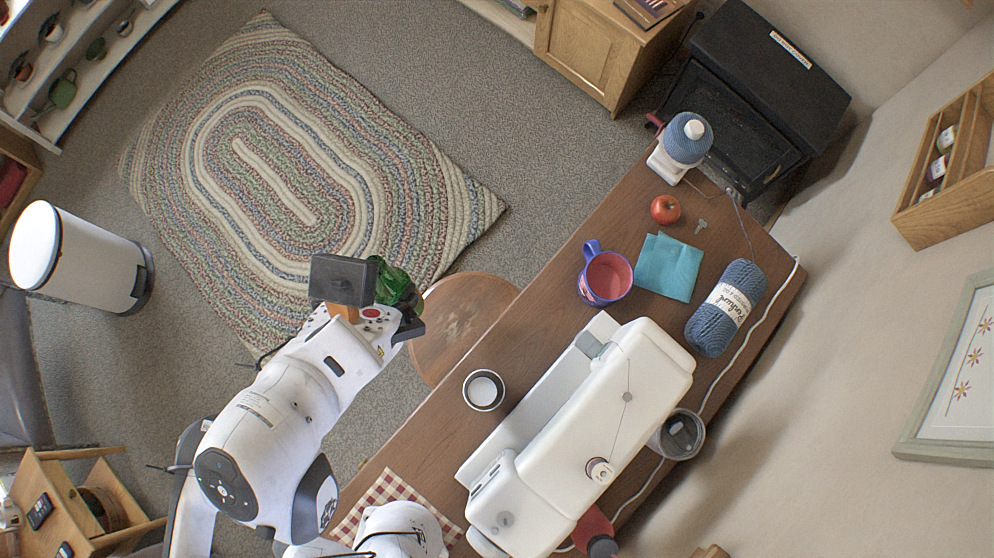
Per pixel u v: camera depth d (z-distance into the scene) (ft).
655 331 2.384
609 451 2.260
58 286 4.239
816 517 1.635
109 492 4.730
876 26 3.684
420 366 4.234
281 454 1.257
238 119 6.271
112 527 4.361
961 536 0.876
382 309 1.931
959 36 2.897
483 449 2.956
